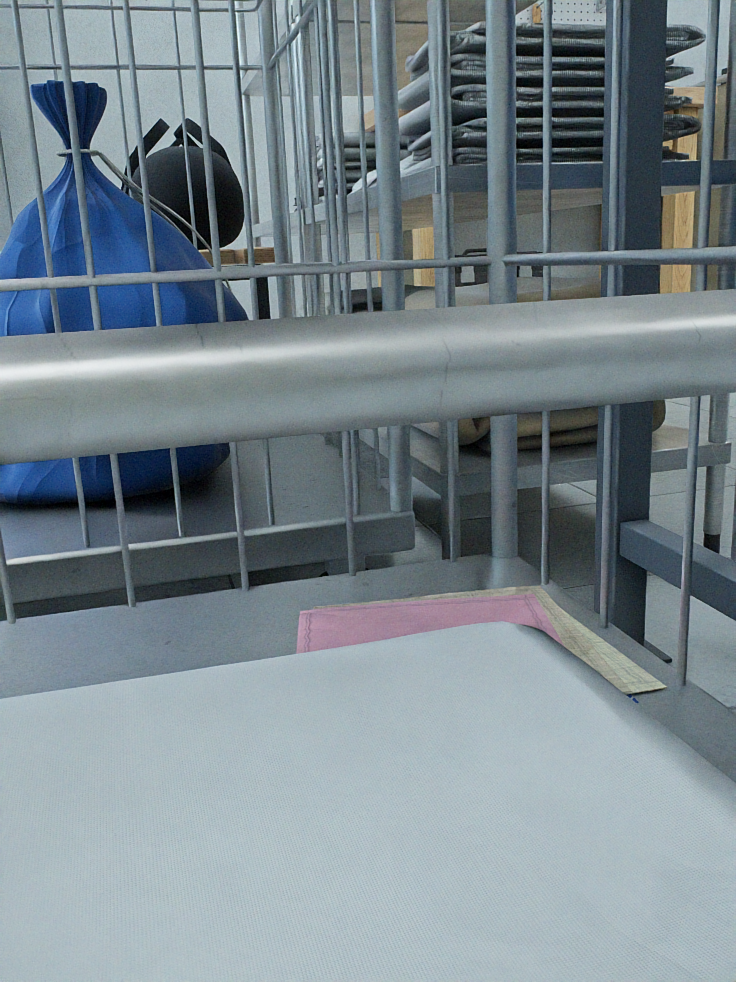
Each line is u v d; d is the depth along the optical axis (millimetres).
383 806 326
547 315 59
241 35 2243
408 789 335
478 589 689
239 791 336
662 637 969
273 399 54
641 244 810
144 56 2727
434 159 989
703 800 306
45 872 293
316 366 53
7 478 986
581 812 314
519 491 1584
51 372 50
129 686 405
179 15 2726
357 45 881
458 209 1382
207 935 265
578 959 241
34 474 980
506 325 58
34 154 749
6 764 348
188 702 391
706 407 2296
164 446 53
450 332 57
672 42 1085
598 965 237
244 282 2971
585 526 1367
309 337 55
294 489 1018
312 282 1694
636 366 60
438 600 660
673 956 237
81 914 275
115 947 261
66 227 997
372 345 55
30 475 980
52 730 370
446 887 281
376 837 309
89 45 2680
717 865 277
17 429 50
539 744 356
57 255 988
